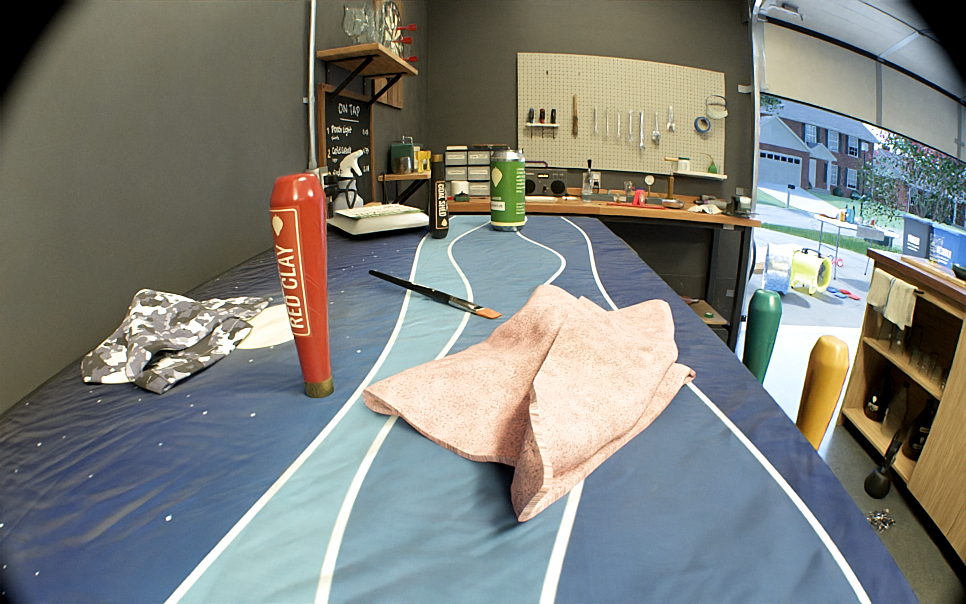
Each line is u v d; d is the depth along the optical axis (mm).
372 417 307
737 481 235
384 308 508
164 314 413
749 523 204
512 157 873
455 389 304
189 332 405
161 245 662
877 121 2554
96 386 333
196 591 163
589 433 243
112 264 545
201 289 612
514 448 250
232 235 891
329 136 1349
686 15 2544
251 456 261
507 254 742
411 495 237
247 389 339
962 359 1137
